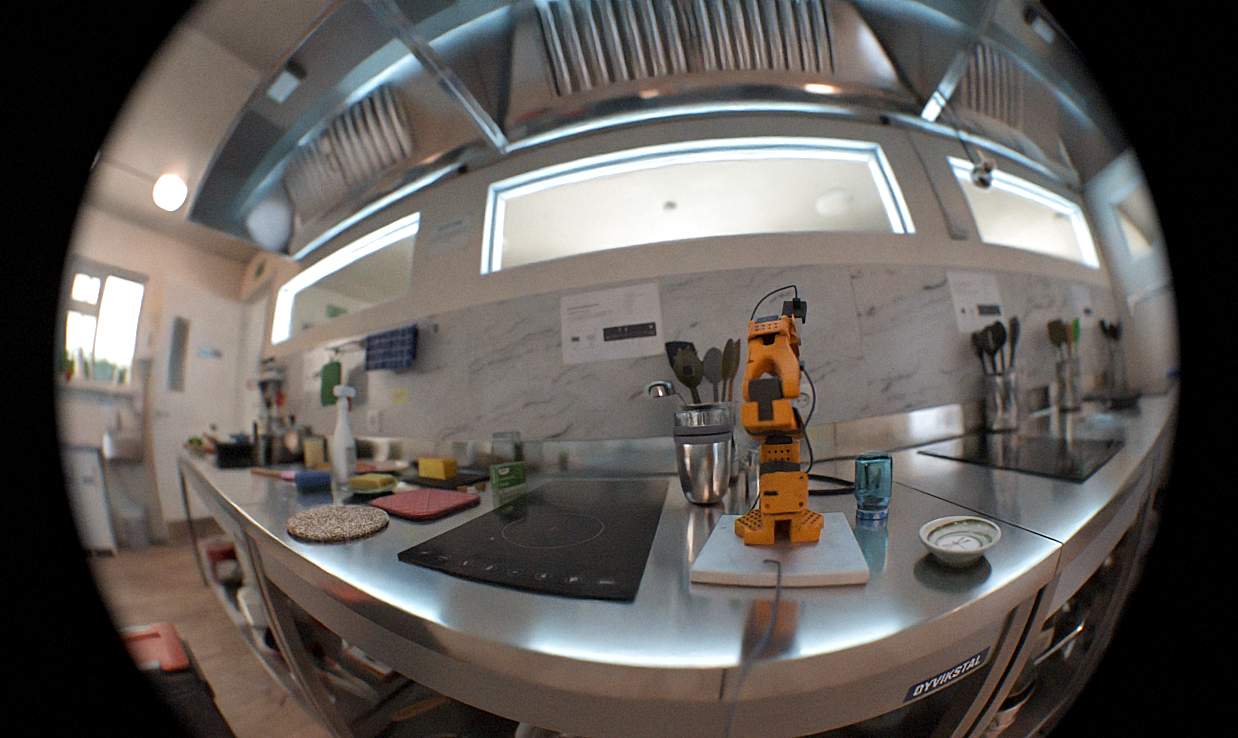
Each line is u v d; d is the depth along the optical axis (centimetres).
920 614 13.9
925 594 15.8
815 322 81.2
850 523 34.9
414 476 82.1
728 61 75.1
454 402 102.6
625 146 99.7
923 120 68.0
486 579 29.3
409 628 21.4
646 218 245.5
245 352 178.4
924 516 29.4
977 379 66.3
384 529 41.1
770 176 187.1
